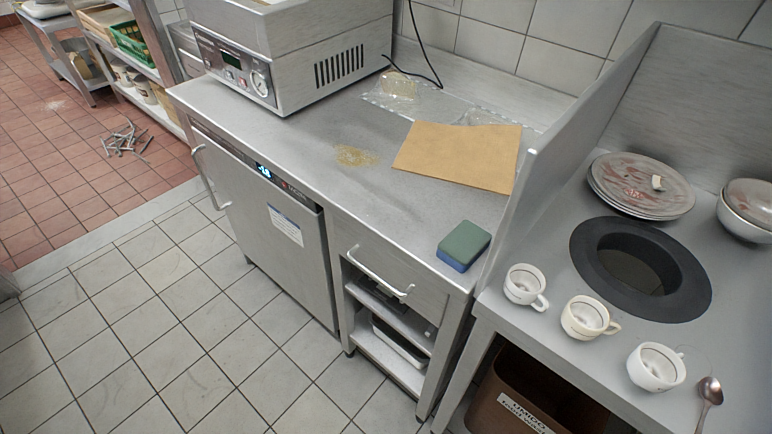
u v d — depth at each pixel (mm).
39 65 3081
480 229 705
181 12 1573
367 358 1468
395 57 1230
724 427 509
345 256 925
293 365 1439
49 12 2298
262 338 1510
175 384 1378
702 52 725
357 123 1001
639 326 610
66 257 1758
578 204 807
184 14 1586
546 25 899
